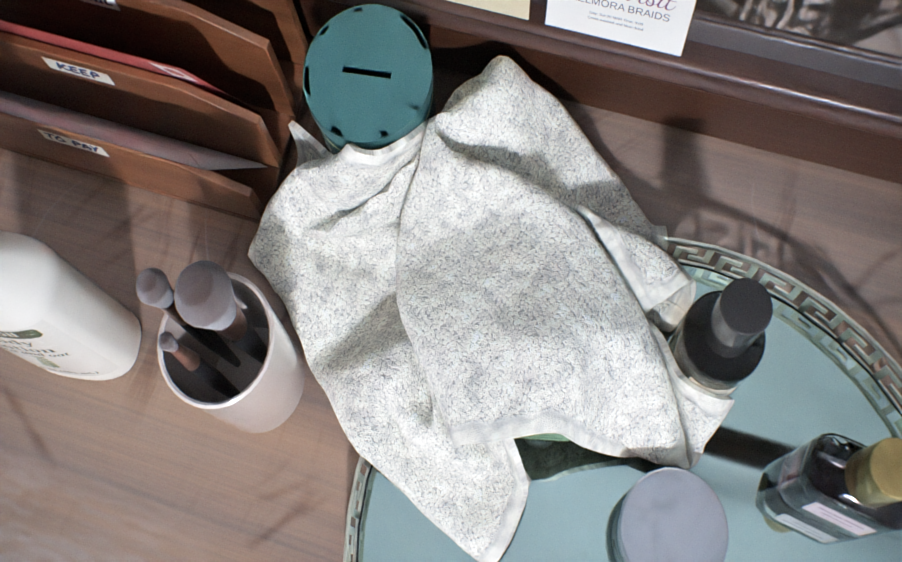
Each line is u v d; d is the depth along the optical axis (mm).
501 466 561
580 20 569
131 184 657
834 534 549
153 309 636
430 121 559
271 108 654
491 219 559
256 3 606
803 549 549
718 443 570
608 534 562
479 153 573
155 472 606
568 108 646
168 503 600
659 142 633
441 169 551
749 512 557
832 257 601
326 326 606
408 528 575
